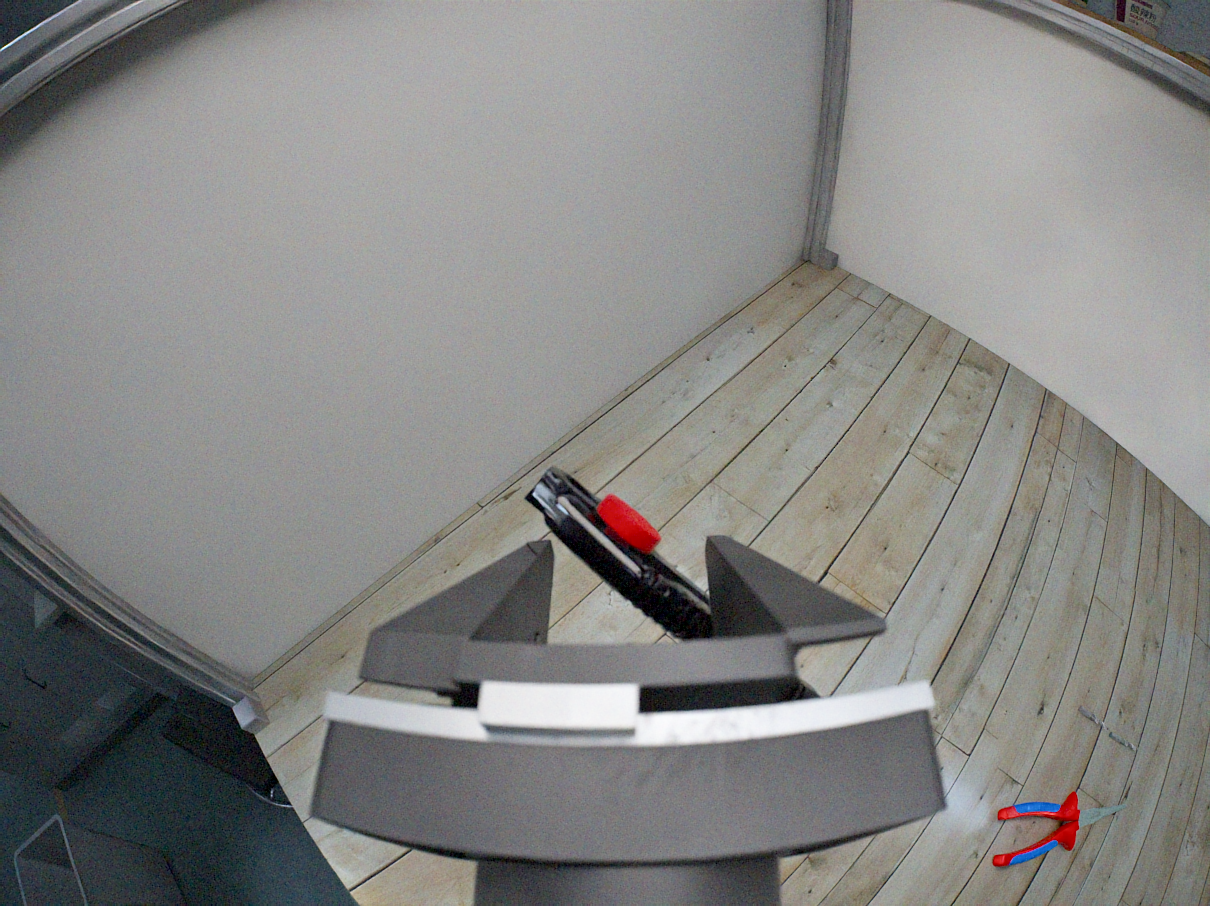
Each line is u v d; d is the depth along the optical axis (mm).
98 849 634
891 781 57
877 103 598
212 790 1078
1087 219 436
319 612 499
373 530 501
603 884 55
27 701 762
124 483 275
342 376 388
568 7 320
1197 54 262
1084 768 295
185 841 941
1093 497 501
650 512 573
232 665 434
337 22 222
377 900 320
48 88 112
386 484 484
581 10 329
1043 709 356
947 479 557
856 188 730
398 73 276
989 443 583
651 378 704
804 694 165
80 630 820
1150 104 253
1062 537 476
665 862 58
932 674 415
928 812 52
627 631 490
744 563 130
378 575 540
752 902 55
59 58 97
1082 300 509
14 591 700
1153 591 390
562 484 176
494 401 533
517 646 77
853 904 287
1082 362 556
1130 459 526
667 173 519
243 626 425
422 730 71
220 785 1094
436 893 329
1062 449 559
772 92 555
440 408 485
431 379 458
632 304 606
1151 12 284
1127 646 361
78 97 131
